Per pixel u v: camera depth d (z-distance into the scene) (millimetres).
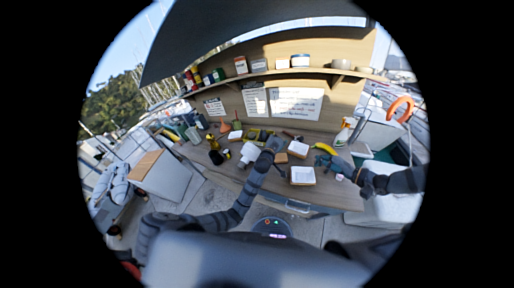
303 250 62
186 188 1457
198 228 131
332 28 211
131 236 726
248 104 774
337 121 540
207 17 190
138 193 1183
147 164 946
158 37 173
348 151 468
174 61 469
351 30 175
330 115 540
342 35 212
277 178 466
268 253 53
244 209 308
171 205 1222
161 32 159
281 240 103
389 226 338
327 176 403
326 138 592
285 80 521
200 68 653
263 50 429
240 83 656
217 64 588
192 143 895
